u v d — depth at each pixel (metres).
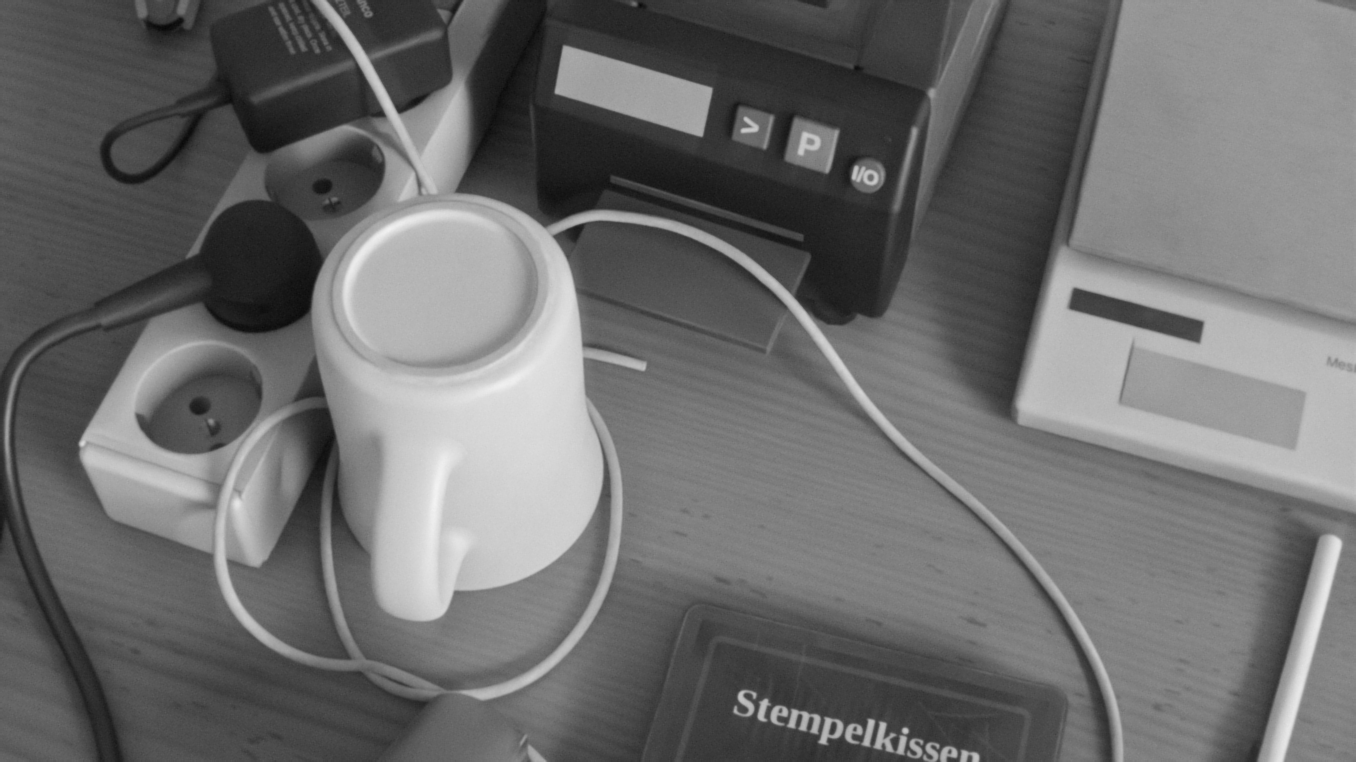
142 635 0.554
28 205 0.648
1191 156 0.625
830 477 0.591
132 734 0.536
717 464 0.593
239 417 0.570
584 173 0.614
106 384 0.605
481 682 0.549
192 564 0.568
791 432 0.600
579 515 0.572
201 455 0.542
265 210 0.563
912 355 0.618
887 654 0.539
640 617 0.562
